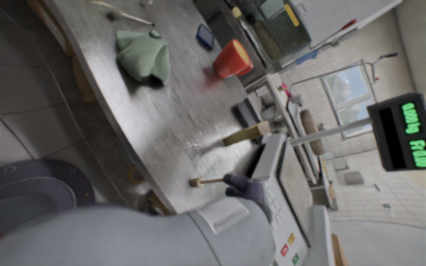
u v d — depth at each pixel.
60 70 0.623
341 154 3.304
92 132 0.684
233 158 0.393
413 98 0.300
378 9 0.969
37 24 0.600
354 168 2.760
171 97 0.298
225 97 0.476
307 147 1.367
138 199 0.756
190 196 0.253
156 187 0.226
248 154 0.464
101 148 0.697
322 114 3.209
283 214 0.348
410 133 0.327
